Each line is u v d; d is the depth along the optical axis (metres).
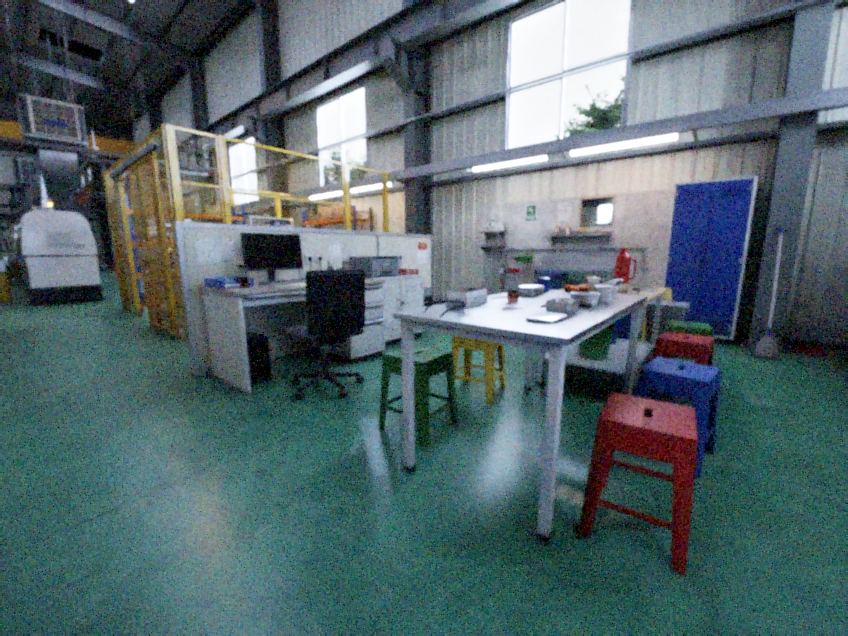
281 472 1.670
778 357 3.466
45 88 15.370
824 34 3.157
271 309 3.314
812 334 3.852
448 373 2.051
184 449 1.861
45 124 7.892
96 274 7.675
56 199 10.734
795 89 3.335
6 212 22.053
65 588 1.064
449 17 5.388
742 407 2.345
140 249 4.799
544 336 1.132
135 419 2.195
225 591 1.070
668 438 1.113
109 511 1.399
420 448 1.880
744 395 2.543
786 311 3.963
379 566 1.164
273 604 1.032
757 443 1.895
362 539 1.277
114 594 1.050
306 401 2.478
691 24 4.108
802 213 3.437
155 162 3.951
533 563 1.173
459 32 5.987
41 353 3.655
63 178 8.617
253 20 9.907
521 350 3.764
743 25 3.714
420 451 1.852
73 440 1.936
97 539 1.258
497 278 6.204
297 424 2.144
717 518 1.359
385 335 3.916
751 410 2.298
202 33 11.284
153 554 1.200
